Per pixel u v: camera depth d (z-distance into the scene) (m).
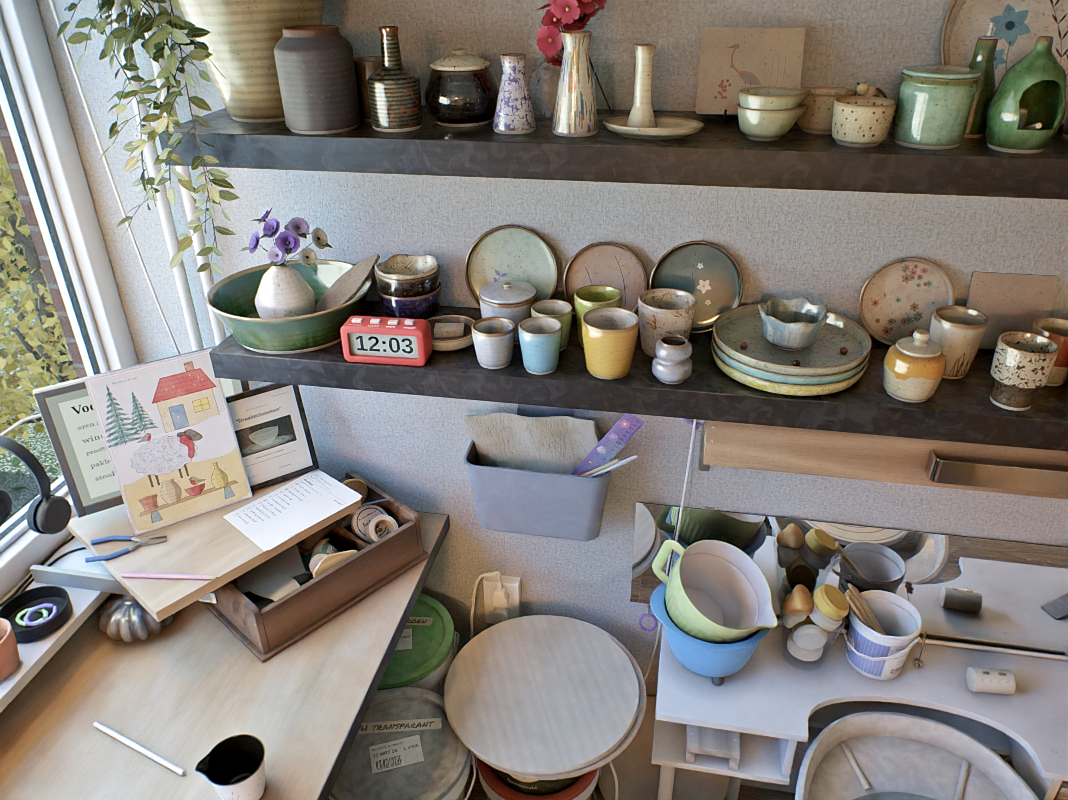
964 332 1.217
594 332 1.235
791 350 1.279
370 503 1.628
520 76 1.133
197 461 1.520
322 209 1.497
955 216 1.294
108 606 1.473
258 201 1.514
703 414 1.260
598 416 1.601
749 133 1.090
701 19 1.226
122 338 1.692
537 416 1.620
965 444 1.217
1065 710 1.544
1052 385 1.243
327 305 1.467
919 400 1.199
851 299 1.391
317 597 1.488
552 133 1.157
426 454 1.728
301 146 1.171
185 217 1.560
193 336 1.638
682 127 1.144
